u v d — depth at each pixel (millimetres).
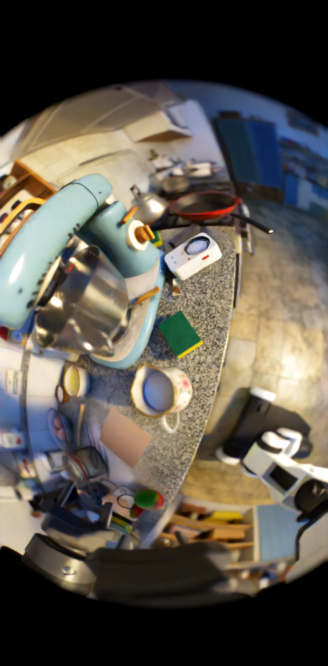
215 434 982
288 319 974
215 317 291
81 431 345
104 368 360
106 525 58
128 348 301
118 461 283
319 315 843
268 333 1023
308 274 935
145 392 241
